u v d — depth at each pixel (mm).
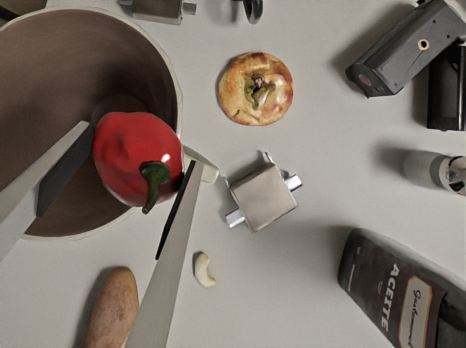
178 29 468
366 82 433
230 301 416
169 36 466
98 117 435
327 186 441
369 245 378
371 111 458
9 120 308
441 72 447
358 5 482
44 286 412
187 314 412
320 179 442
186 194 142
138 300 402
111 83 407
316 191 439
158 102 344
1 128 299
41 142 340
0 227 118
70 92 380
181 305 413
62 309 409
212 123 449
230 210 432
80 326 407
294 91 459
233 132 448
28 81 322
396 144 452
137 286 415
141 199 158
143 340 101
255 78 435
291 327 413
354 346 413
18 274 413
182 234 128
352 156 448
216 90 456
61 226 255
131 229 425
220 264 422
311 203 437
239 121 438
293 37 472
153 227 426
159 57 269
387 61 410
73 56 334
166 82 283
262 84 440
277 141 448
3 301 409
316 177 442
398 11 483
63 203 288
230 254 424
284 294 419
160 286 113
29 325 406
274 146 447
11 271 414
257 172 416
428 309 277
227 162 441
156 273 115
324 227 433
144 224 426
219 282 418
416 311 287
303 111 455
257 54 452
